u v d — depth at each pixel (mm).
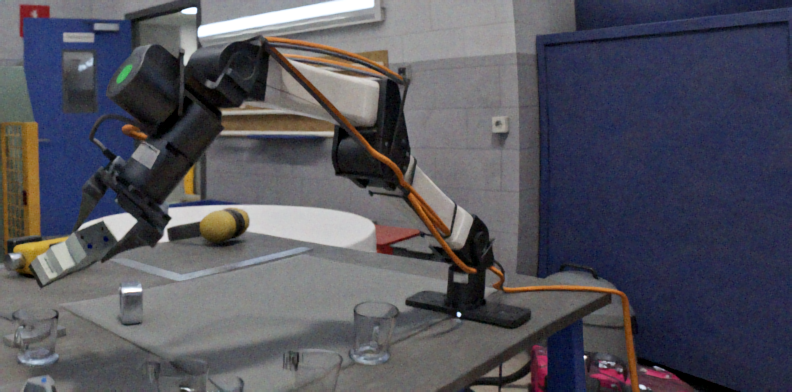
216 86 650
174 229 1618
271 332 882
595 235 2438
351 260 1286
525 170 2600
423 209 762
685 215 2192
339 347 788
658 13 2325
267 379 712
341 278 1139
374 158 731
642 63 2289
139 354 842
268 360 774
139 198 652
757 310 2088
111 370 787
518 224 2558
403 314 884
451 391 632
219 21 4592
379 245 2751
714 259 2144
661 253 2249
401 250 2643
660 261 2253
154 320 982
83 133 5451
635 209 2313
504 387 2253
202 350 834
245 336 876
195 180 9497
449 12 2919
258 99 677
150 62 645
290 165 3978
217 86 651
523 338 726
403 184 746
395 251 2673
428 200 792
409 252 2602
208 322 955
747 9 2219
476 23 2775
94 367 800
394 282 1066
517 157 2575
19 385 742
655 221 2261
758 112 2058
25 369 796
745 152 2079
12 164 2935
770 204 2049
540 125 2667
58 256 726
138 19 5623
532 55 2679
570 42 2538
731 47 2099
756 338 2097
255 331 894
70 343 897
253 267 1292
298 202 3908
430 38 3035
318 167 3764
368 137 760
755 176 2066
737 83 2089
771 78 2039
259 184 4231
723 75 2112
